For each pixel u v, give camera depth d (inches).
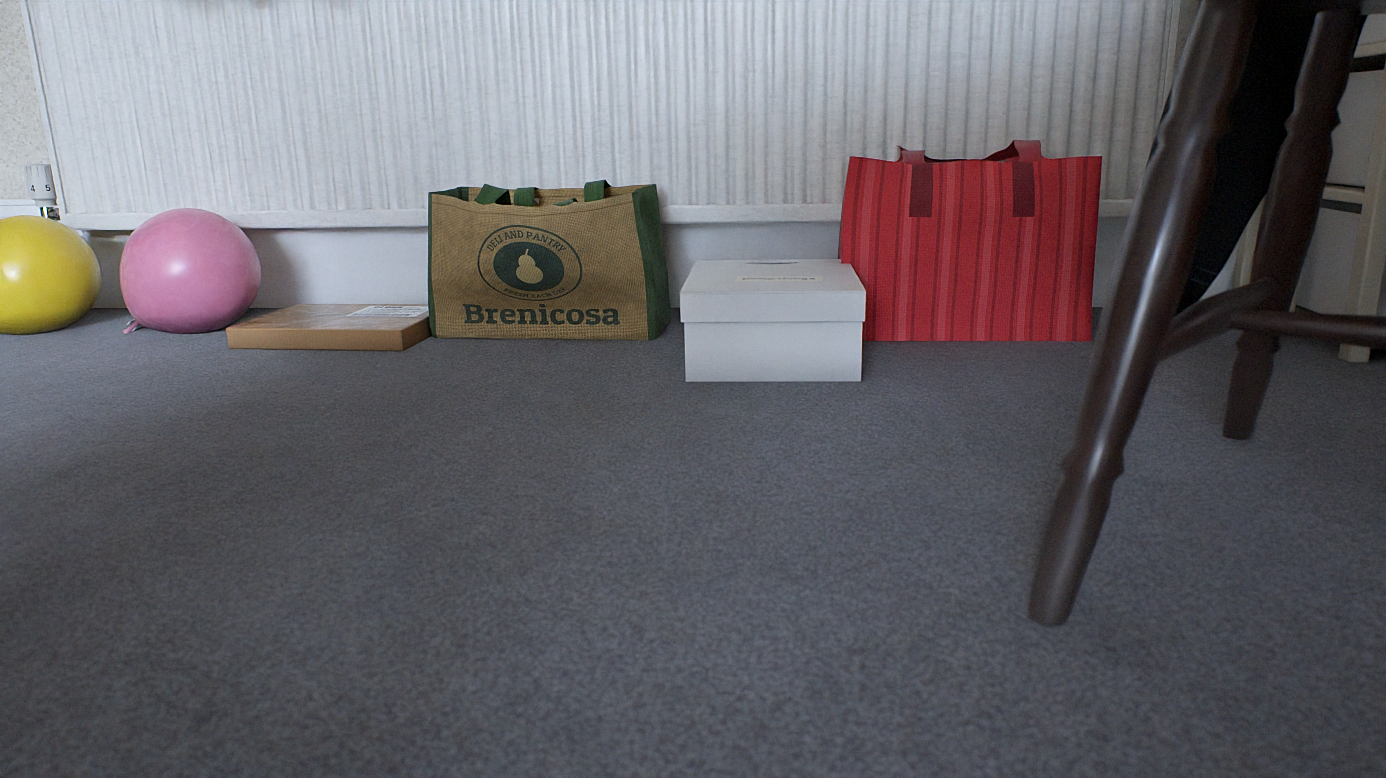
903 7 61.10
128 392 50.74
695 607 26.70
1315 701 21.79
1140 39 60.05
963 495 34.21
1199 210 23.05
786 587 27.73
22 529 33.15
